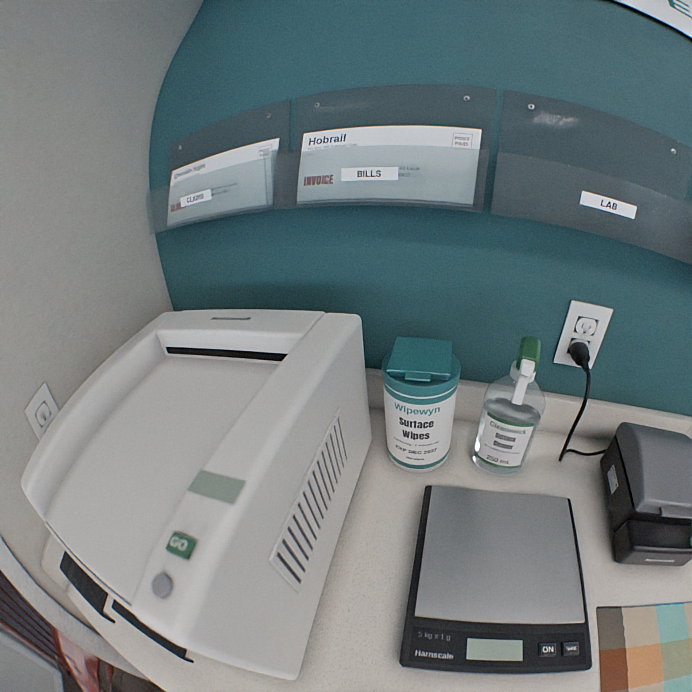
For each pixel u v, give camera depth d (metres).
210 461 0.206
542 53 0.217
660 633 0.324
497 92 0.272
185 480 0.239
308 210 0.402
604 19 0.129
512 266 0.434
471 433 0.592
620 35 0.150
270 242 0.438
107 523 0.186
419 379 0.380
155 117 0.230
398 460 0.507
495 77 0.257
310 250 0.446
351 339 0.370
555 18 0.159
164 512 0.211
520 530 0.410
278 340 0.355
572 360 0.518
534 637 0.311
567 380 0.552
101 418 0.272
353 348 0.383
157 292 0.474
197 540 0.160
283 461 0.242
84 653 0.329
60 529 0.156
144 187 0.330
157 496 0.221
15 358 0.137
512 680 0.296
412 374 0.386
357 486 0.487
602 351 0.503
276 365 0.377
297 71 0.246
